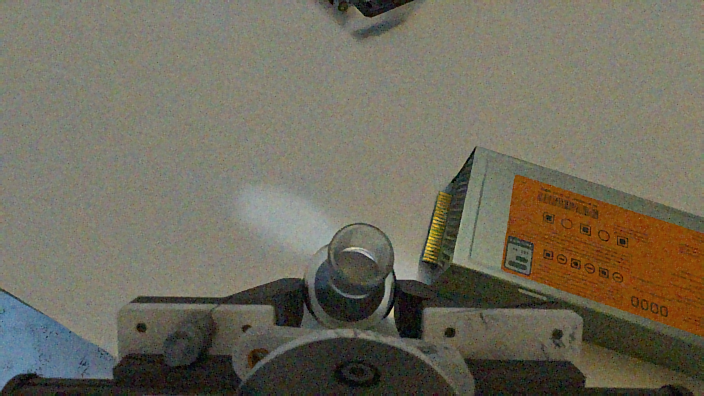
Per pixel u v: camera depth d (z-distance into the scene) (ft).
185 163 0.795
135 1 0.970
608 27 1.088
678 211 0.691
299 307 0.574
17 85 0.837
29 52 0.876
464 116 0.911
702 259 0.656
